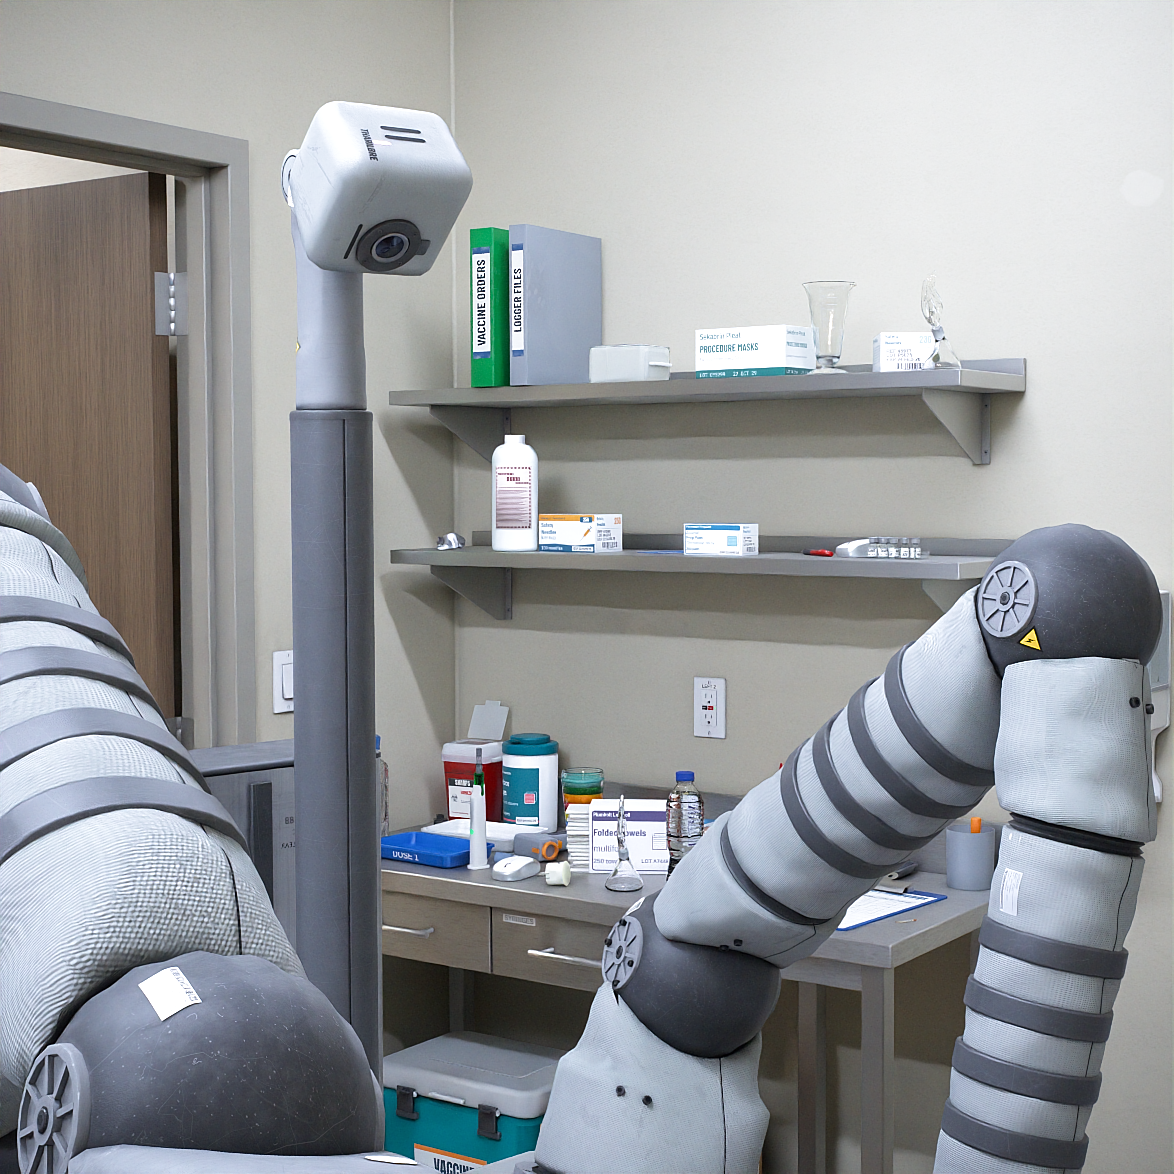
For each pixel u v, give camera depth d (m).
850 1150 3.558
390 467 3.852
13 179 4.096
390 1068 3.598
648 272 3.724
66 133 3.152
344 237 1.139
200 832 0.486
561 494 3.866
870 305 3.456
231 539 3.492
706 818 3.669
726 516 3.648
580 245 3.697
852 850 1.190
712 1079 1.295
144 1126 0.402
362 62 3.752
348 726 1.212
